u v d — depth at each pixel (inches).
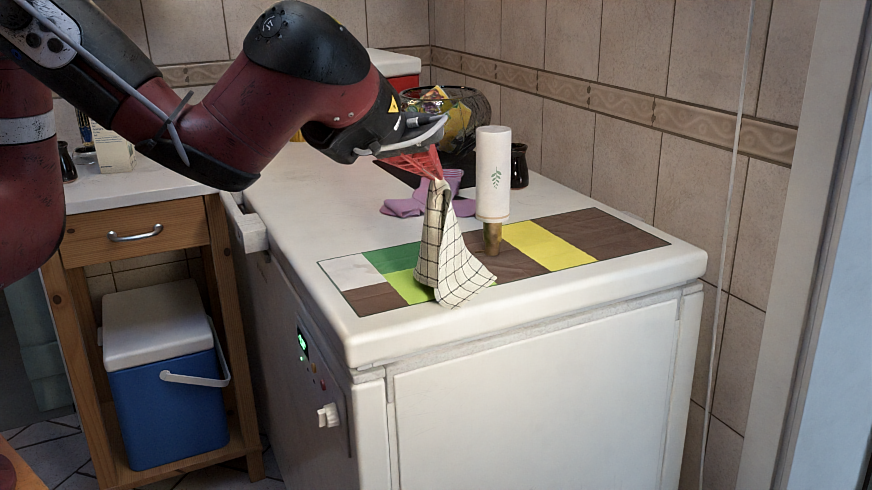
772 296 44.33
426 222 37.64
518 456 43.17
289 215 52.60
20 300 81.24
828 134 38.74
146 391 67.02
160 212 60.68
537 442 43.49
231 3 74.74
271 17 24.26
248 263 66.38
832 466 48.35
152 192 59.37
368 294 39.67
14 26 22.78
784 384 44.73
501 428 41.72
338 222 50.93
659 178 52.58
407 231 48.90
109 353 65.09
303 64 24.25
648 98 52.09
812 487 48.13
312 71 24.50
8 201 31.68
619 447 47.15
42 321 83.08
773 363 45.24
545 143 66.16
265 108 24.61
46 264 58.37
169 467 70.20
